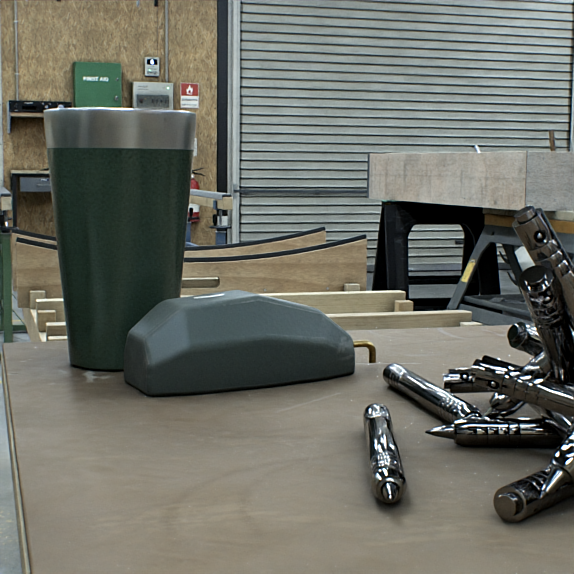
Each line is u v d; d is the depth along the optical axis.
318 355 0.591
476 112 9.367
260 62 8.763
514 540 0.344
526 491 0.360
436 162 5.798
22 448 0.448
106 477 0.408
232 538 0.343
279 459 0.436
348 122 9.034
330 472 0.418
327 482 0.405
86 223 0.599
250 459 0.435
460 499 0.386
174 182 0.610
